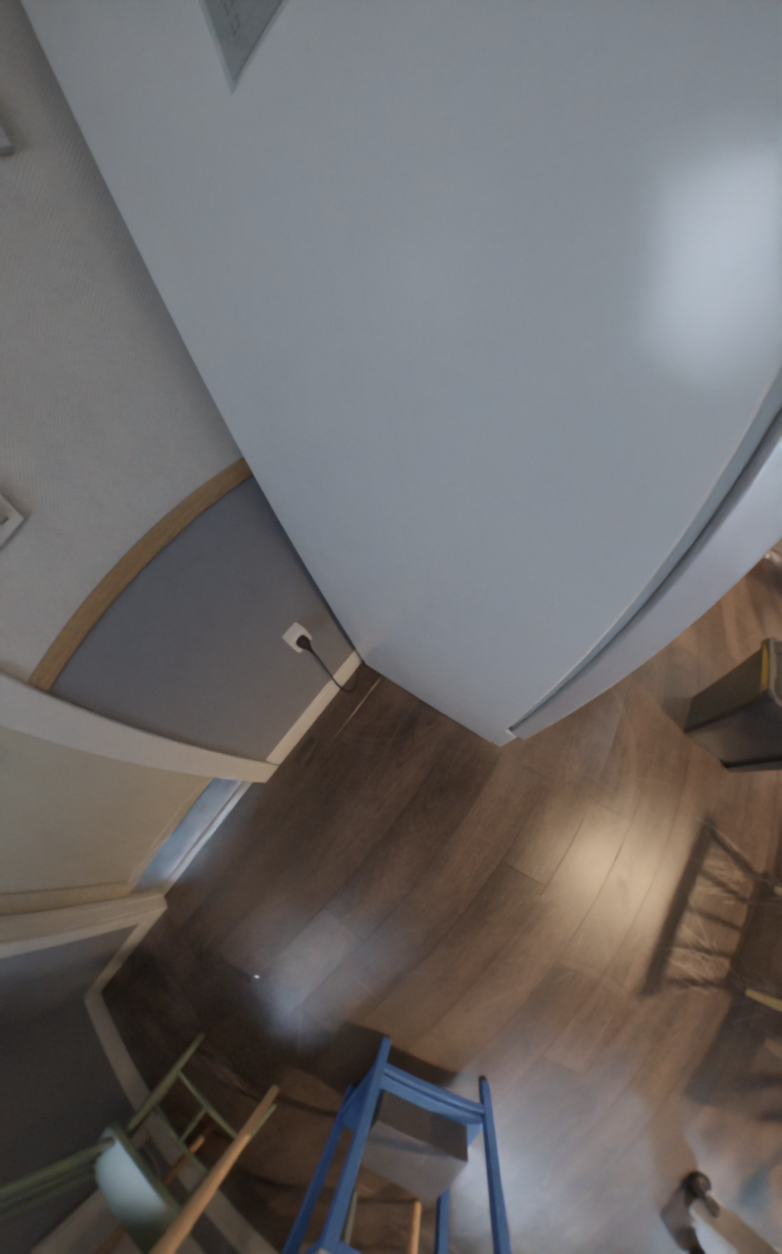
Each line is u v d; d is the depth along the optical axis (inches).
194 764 23.07
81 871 14.20
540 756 30.91
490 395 4.93
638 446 3.61
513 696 17.60
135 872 21.34
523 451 5.65
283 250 3.10
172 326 7.20
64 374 4.66
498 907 21.49
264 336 6.09
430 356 4.80
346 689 42.62
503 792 29.64
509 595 10.50
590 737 30.22
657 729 27.37
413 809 30.91
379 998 16.39
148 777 21.33
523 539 7.95
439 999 15.46
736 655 27.26
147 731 17.64
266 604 24.58
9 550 6.01
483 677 18.45
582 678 11.06
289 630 28.40
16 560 6.50
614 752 28.04
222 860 29.42
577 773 28.24
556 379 3.71
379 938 21.57
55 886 10.93
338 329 5.07
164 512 13.36
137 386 7.97
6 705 6.99
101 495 9.50
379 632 25.55
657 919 13.85
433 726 36.67
